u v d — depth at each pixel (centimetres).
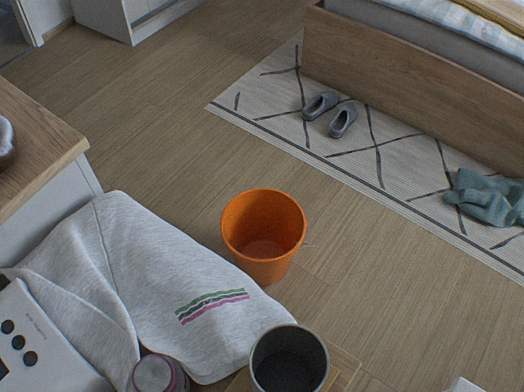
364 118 184.3
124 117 184.5
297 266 140.6
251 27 230.8
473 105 153.1
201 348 49.6
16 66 213.5
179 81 200.0
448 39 143.3
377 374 118.4
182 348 49.8
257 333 50.0
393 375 118.1
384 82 174.5
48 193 58.2
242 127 180.1
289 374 47.3
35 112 62.4
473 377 116.3
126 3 203.6
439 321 128.2
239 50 216.2
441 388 114.9
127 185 160.8
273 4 248.5
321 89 196.0
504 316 128.2
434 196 158.3
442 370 118.3
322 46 181.8
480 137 161.1
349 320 129.1
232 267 58.0
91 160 168.7
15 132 55.1
